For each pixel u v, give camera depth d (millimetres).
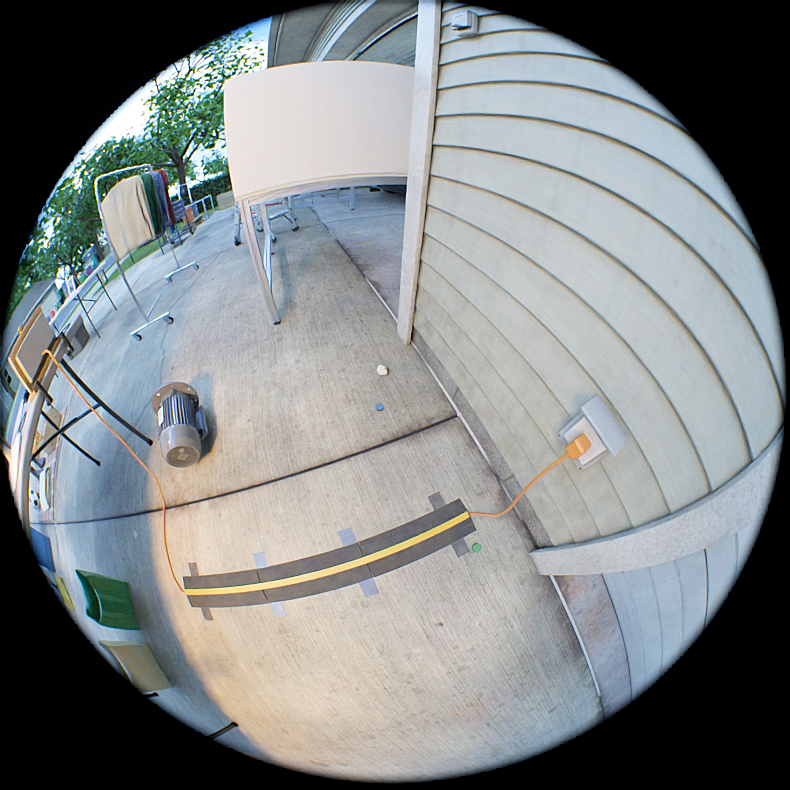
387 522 757
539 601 550
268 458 865
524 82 142
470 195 513
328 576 625
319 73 320
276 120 468
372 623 540
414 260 865
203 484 764
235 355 1178
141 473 724
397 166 844
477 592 603
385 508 786
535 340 523
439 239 715
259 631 462
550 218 349
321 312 1396
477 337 732
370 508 784
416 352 1221
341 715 256
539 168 297
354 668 421
